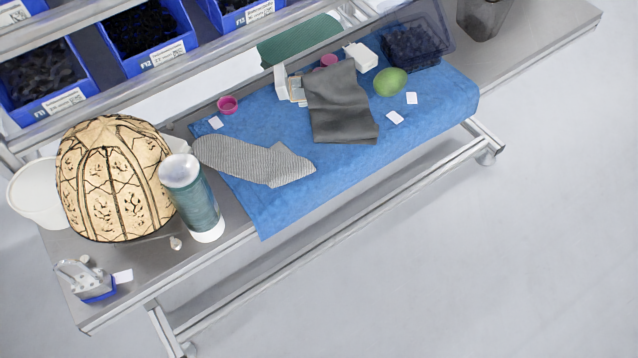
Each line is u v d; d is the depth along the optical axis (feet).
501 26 3.572
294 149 3.002
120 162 2.164
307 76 2.974
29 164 2.726
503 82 3.458
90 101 2.761
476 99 3.276
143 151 2.242
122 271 2.605
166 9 3.099
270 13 3.145
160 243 2.695
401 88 3.119
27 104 2.581
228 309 4.510
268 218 2.784
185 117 3.322
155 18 3.061
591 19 3.588
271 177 2.835
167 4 3.116
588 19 3.582
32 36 2.247
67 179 2.177
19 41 2.228
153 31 3.008
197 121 3.157
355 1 6.369
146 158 2.248
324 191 2.936
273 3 3.084
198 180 2.225
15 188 2.647
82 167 2.143
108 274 2.518
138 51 2.931
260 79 3.492
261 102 3.227
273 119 3.142
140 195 2.259
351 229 4.917
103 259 2.654
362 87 3.267
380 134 3.032
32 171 2.706
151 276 2.589
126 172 2.182
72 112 2.745
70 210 2.269
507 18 3.619
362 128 2.967
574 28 3.534
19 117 2.612
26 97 2.744
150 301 4.506
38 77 2.796
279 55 5.285
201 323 4.444
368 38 3.532
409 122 3.080
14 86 2.760
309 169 2.856
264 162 2.928
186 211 2.361
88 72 2.830
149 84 2.839
